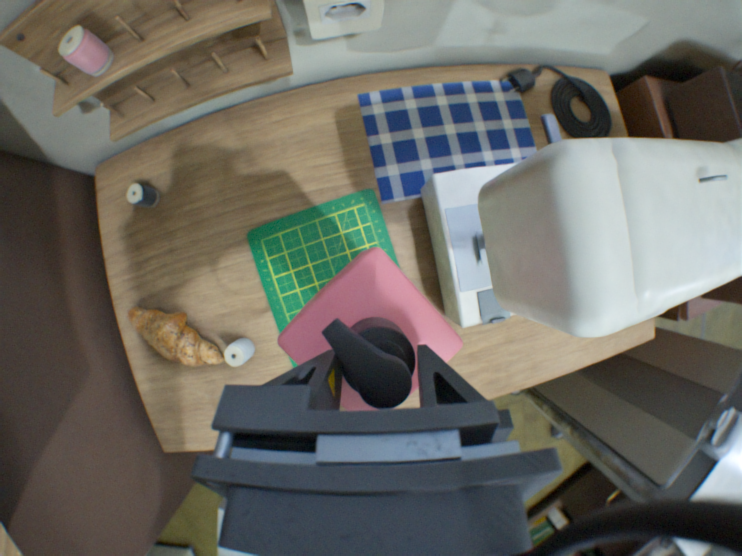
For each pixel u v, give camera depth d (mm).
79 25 125
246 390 93
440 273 377
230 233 382
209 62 247
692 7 176
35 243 266
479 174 313
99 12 126
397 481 69
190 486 482
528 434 1256
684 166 108
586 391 724
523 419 1245
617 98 414
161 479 413
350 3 207
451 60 367
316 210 382
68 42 122
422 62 366
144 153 362
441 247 344
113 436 344
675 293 117
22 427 199
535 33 301
